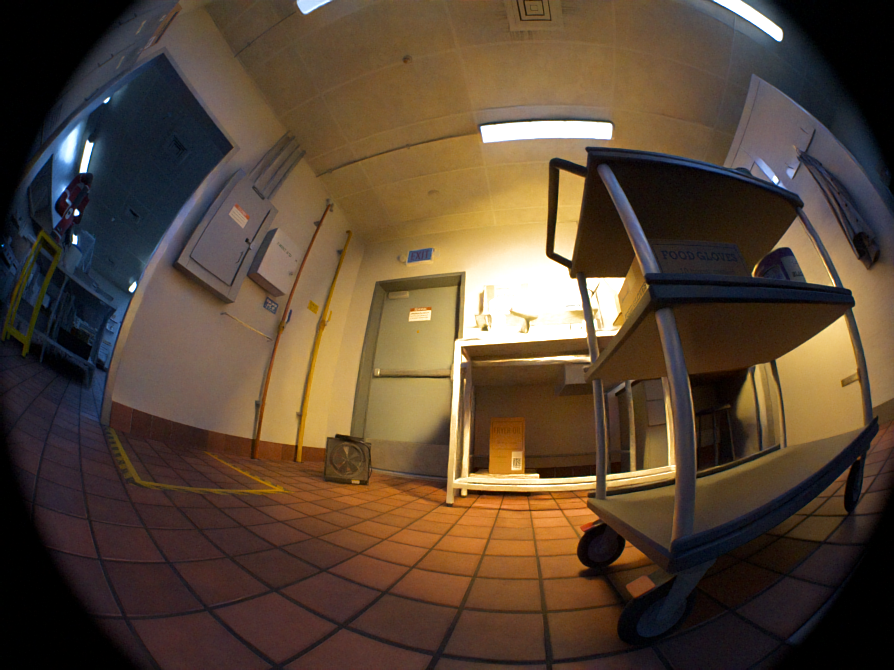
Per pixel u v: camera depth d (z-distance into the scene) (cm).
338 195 268.3
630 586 19.7
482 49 124.9
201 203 116.8
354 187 259.4
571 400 215.6
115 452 36.9
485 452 215.0
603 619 22.8
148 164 142.7
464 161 230.6
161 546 18.0
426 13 95.6
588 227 60.1
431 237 326.9
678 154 170.1
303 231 230.2
